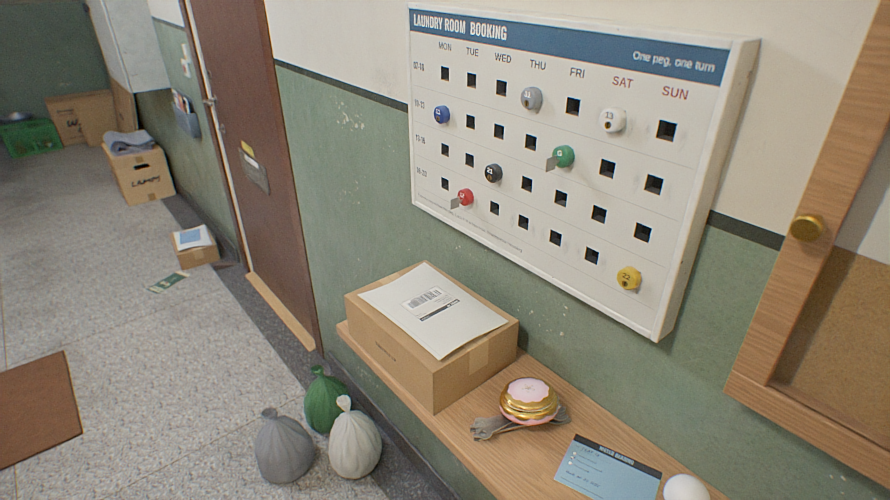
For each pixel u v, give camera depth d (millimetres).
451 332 910
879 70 417
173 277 2808
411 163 1070
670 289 675
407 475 1749
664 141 615
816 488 654
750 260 624
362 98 1231
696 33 549
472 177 930
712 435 755
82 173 4143
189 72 2421
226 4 1794
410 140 1044
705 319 700
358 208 1455
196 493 1685
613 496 768
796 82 524
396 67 1076
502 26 754
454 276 1173
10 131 4677
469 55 829
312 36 1326
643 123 628
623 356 844
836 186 468
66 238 3194
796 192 558
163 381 2127
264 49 1596
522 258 896
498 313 987
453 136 933
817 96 514
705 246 664
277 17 1455
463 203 950
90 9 2890
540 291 954
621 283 718
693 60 556
